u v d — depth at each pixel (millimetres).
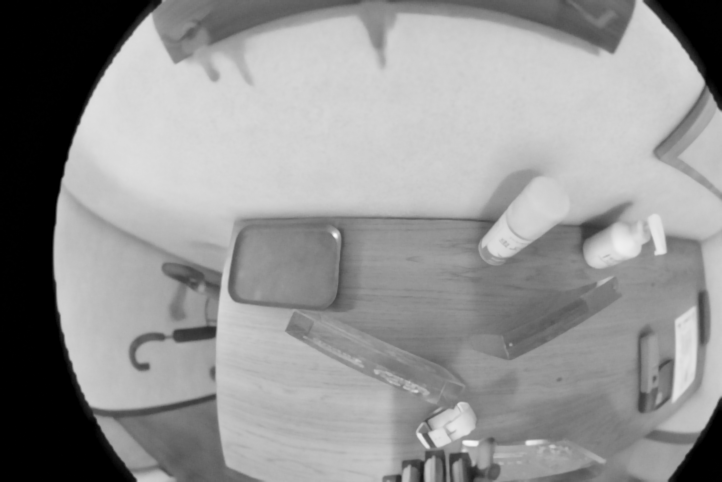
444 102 174
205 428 988
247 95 153
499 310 337
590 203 304
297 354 321
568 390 298
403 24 110
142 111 122
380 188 306
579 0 58
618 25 59
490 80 148
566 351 317
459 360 319
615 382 294
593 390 295
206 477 856
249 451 271
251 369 312
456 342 326
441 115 188
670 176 195
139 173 212
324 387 308
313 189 306
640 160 190
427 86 159
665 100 101
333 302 329
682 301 325
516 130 195
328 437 287
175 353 610
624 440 254
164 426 939
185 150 199
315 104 174
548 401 296
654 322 319
